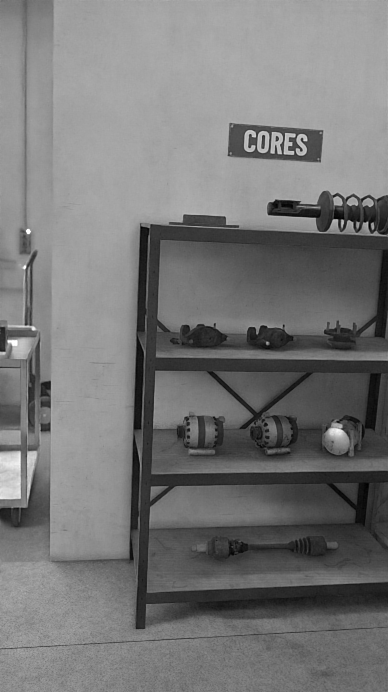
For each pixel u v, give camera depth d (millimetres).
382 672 2222
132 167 2553
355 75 2619
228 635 2380
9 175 4740
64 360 2662
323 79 2602
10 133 4685
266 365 2268
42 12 4561
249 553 2685
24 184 4742
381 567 2627
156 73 2498
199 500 2881
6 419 4710
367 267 2789
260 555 2674
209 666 2208
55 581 2673
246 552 2692
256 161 2625
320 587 2480
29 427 4578
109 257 2608
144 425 2238
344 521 3018
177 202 2607
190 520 2893
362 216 2378
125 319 2668
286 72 2574
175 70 2507
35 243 4864
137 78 2491
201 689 2098
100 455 2767
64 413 2706
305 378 2827
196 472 2311
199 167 2594
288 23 2538
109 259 2610
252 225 2674
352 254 2767
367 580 2524
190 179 2598
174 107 2533
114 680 2118
